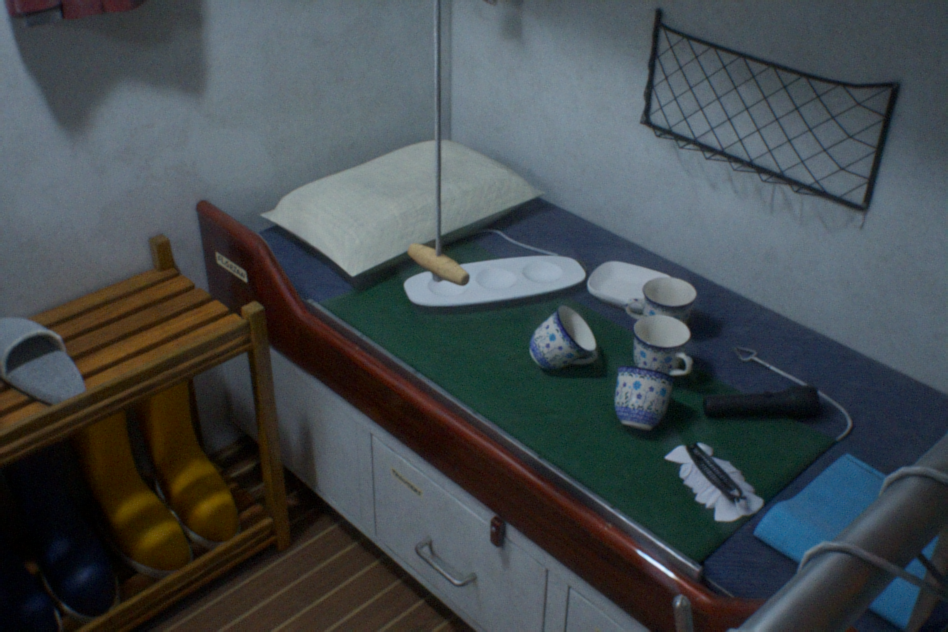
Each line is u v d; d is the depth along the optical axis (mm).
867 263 1754
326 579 2031
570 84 2085
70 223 1846
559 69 2091
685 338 1704
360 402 1834
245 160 2046
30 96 1705
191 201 2000
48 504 1894
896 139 1635
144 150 1886
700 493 1509
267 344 1825
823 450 1599
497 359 1774
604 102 2038
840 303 1822
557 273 1963
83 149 1805
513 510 1609
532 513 1575
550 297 1928
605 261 2036
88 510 2111
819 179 1678
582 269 1964
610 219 2145
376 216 1963
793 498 1493
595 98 2051
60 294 1891
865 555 497
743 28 1756
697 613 1382
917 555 522
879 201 1696
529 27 2107
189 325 1844
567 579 1581
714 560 1421
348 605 1981
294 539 2113
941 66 1544
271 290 1918
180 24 1833
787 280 1884
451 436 1659
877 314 1777
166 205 1965
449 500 1747
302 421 2044
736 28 1765
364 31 2117
